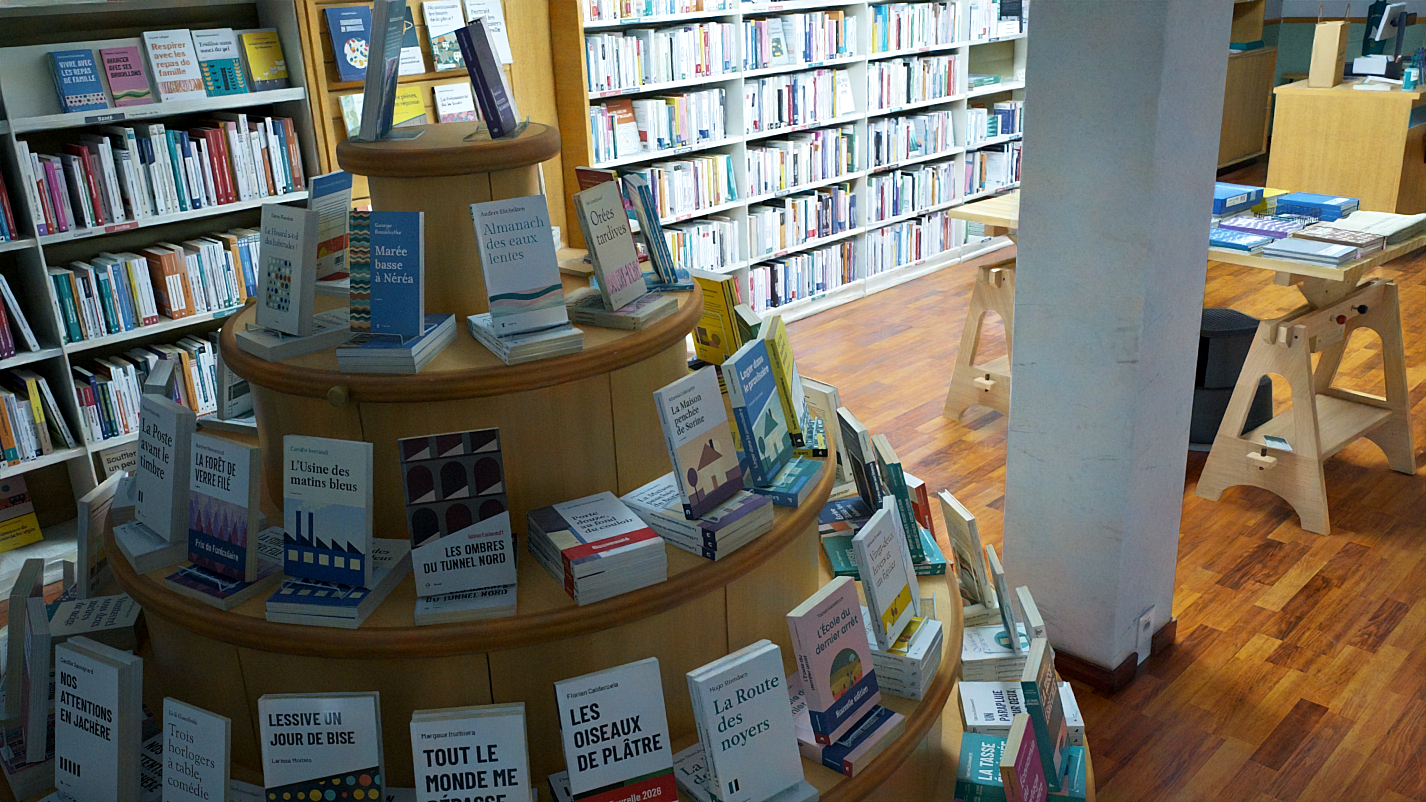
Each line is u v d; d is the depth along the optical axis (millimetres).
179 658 1895
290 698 1600
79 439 3716
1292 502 3718
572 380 1851
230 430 2432
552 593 1752
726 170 5476
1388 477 4035
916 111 6771
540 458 1899
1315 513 3671
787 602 2053
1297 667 3016
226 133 3831
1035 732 2066
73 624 2199
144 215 3687
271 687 1779
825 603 1812
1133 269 2609
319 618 1687
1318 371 4200
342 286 2233
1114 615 2887
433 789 1573
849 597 1859
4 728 1888
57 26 3606
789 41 5634
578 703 1615
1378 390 4796
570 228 5038
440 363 1834
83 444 3701
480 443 1703
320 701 1588
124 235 3872
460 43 1916
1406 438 4031
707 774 1696
